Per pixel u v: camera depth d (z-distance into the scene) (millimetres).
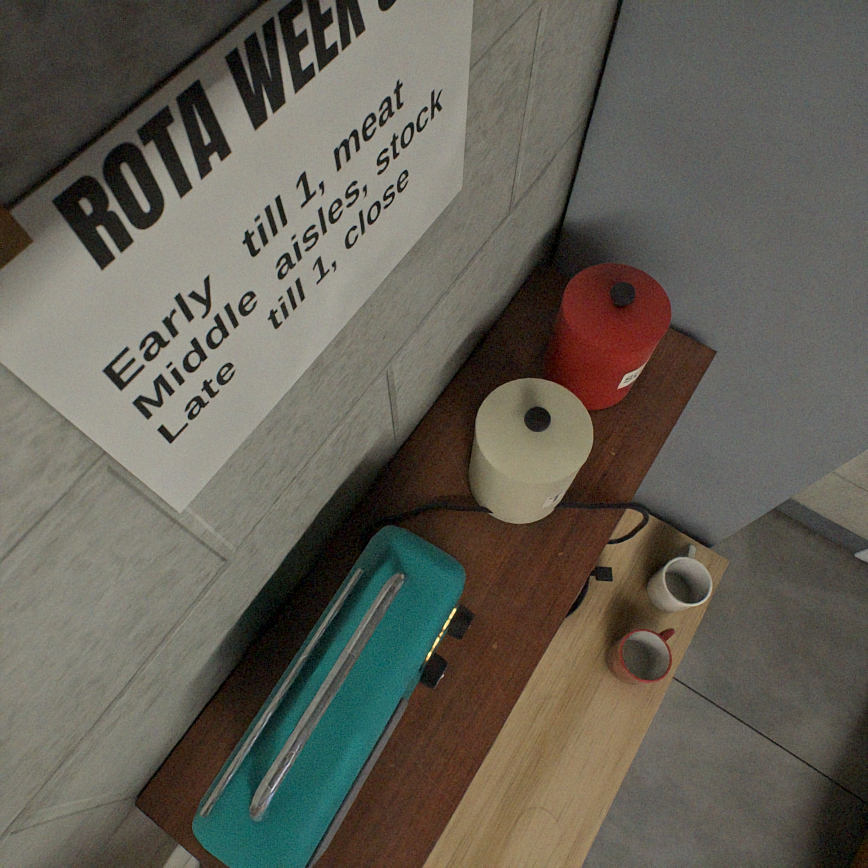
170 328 281
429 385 686
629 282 639
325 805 439
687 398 738
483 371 751
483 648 625
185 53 219
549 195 698
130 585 373
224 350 325
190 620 474
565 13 476
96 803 506
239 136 257
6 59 176
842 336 685
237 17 229
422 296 529
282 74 259
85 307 236
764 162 585
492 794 1032
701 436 970
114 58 199
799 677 1953
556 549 665
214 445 365
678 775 1845
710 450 986
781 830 1795
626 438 717
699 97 573
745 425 892
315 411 466
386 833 563
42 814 436
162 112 220
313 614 638
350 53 288
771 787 1835
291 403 426
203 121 237
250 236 295
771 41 509
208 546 434
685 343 768
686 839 1782
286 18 245
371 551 510
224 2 222
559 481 562
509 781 1040
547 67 501
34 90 184
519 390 591
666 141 624
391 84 328
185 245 263
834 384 744
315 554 656
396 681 471
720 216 655
